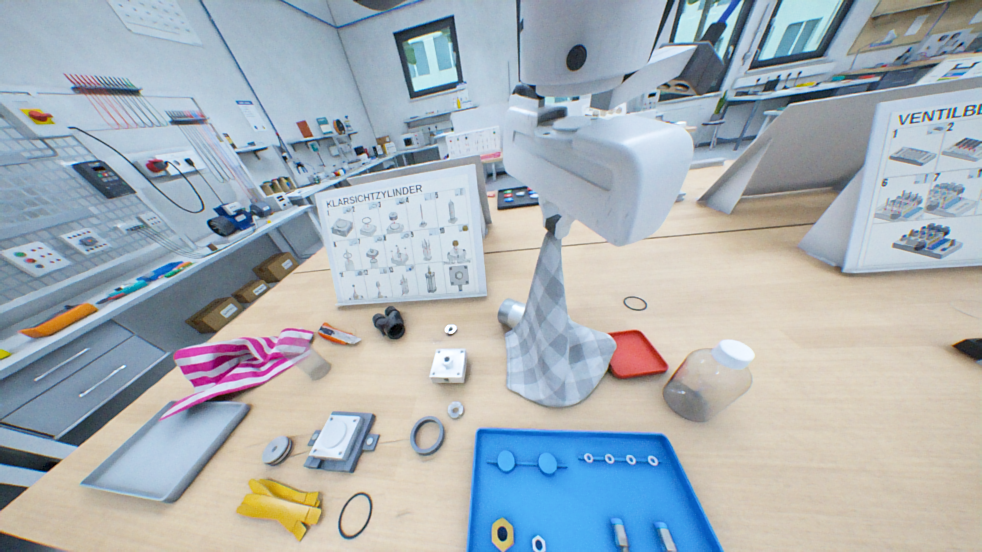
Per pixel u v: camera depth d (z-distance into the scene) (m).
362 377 0.460
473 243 0.564
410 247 0.593
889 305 0.387
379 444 0.354
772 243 0.570
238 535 0.291
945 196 0.399
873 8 3.244
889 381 0.302
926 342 0.331
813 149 0.615
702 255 0.579
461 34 3.890
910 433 0.259
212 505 0.322
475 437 0.323
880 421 0.272
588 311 0.497
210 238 1.985
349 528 0.280
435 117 4.726
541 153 0.216
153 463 0.383
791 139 0.591
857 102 0.506
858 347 0.343
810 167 0.668
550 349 0.327
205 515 0.314
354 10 3.803
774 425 0.288
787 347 0.362
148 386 1.496
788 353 0.354
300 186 2.929
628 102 4.009
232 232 1.800
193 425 0.431
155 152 1.550
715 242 0.613
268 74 2.735
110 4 1.582
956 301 0.371
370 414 0.382
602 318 0.475
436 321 0.553
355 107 4.411
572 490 0.273
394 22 3.861
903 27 3.313
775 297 0.441
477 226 0.554
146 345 1.237
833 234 0.480
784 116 0.539
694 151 4.368
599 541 0.237
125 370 1.160
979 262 0.409
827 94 3.463
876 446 0.256
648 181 0.135
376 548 0.262
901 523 0.212
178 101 1.931
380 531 0.274
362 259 0.623
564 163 0.194
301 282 0.841
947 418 0.263
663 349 0.398
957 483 0.224
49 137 1.135
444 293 0.604
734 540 0.223
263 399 0.456
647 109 4.065
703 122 4.233
